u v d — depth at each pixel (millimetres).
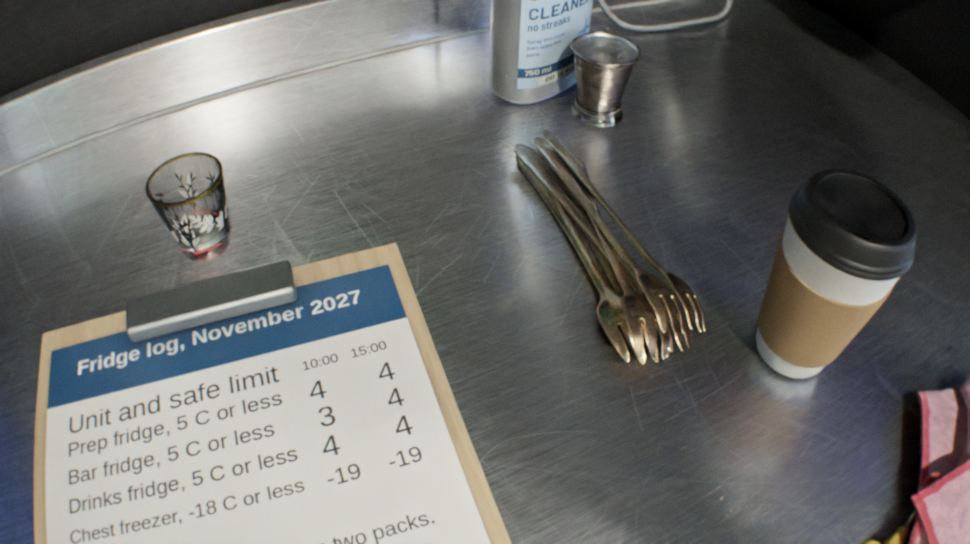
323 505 286
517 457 310
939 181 473
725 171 462
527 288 382
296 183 441
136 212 420
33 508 273
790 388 338
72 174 450
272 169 451
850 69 589
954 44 581
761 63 579
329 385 329
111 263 388
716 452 313
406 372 336
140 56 460
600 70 454
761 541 280
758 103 529
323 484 293
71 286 374
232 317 357
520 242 407
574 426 322
